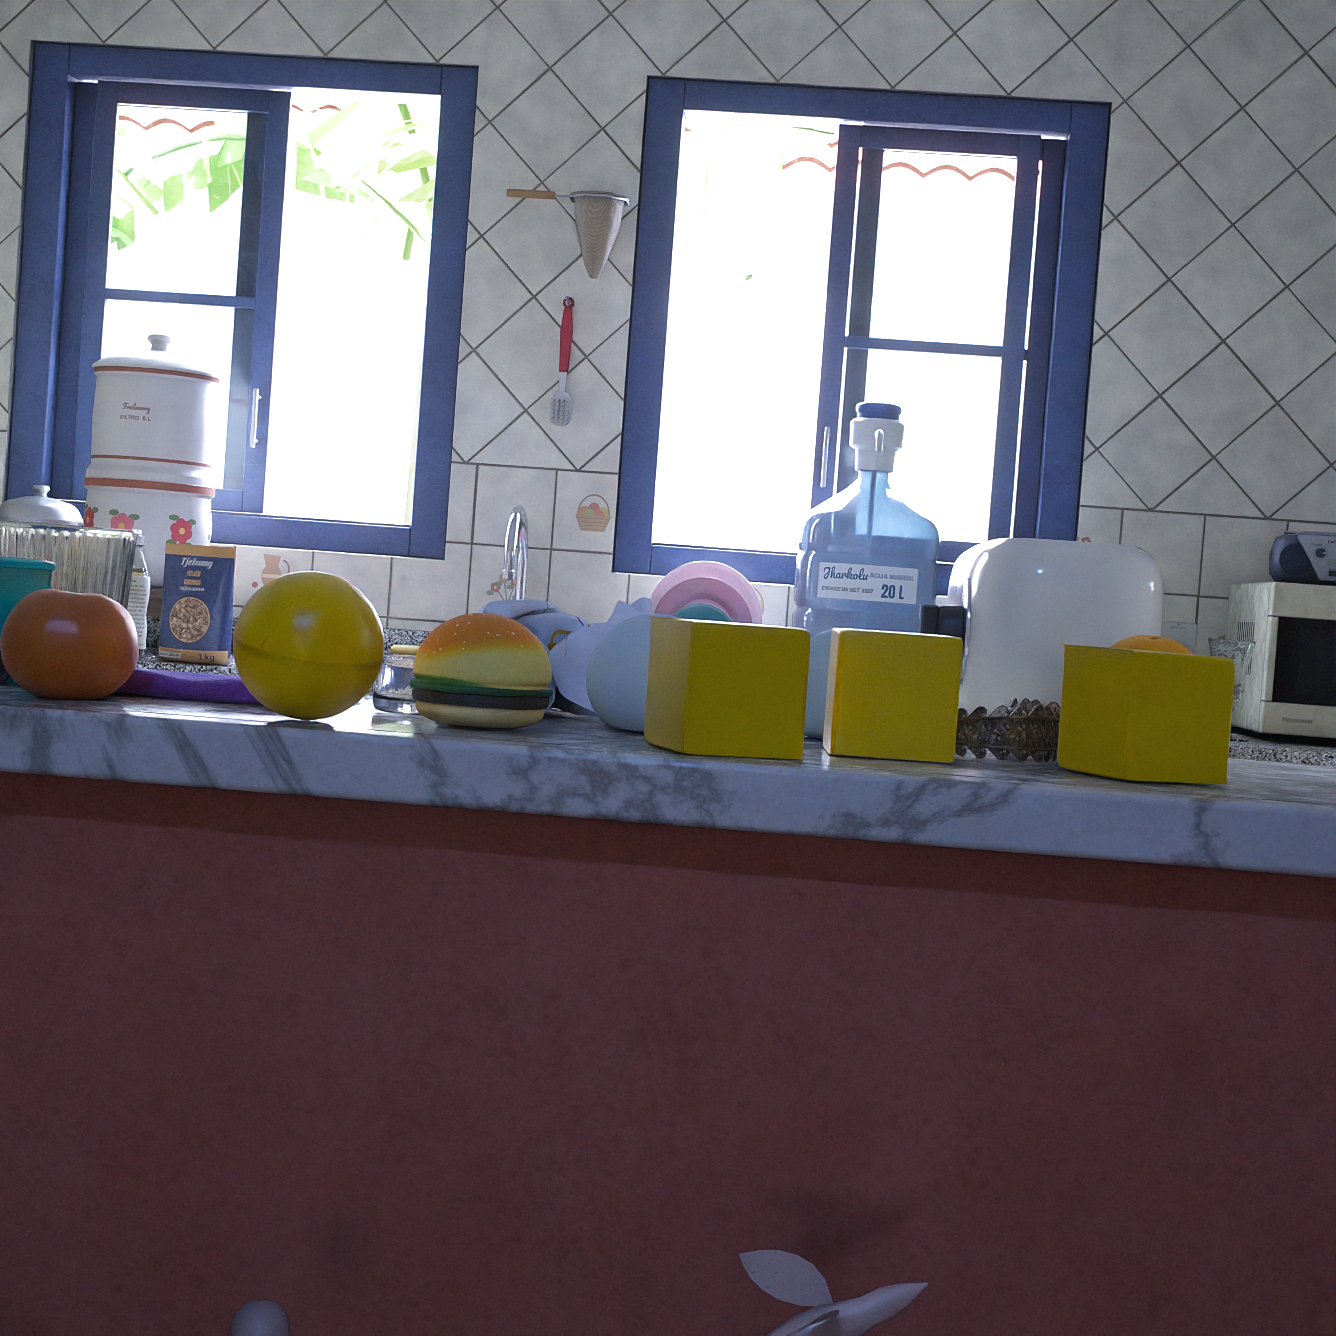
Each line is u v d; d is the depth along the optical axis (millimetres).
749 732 925
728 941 926
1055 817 885
